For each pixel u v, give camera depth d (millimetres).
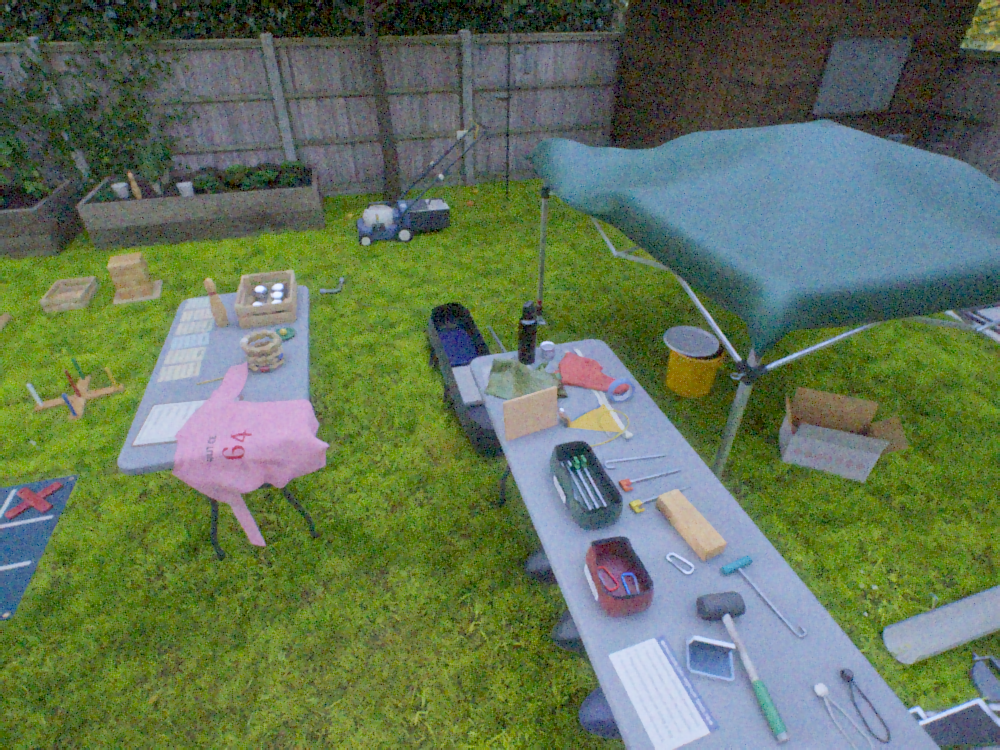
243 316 2398
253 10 5800
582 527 1535
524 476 1698
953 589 2192
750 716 1143
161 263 4665
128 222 4811
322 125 5764
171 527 2417
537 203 5922
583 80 6246
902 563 2274
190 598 2134
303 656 1958
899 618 2092
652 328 3837
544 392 1815
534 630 2036
